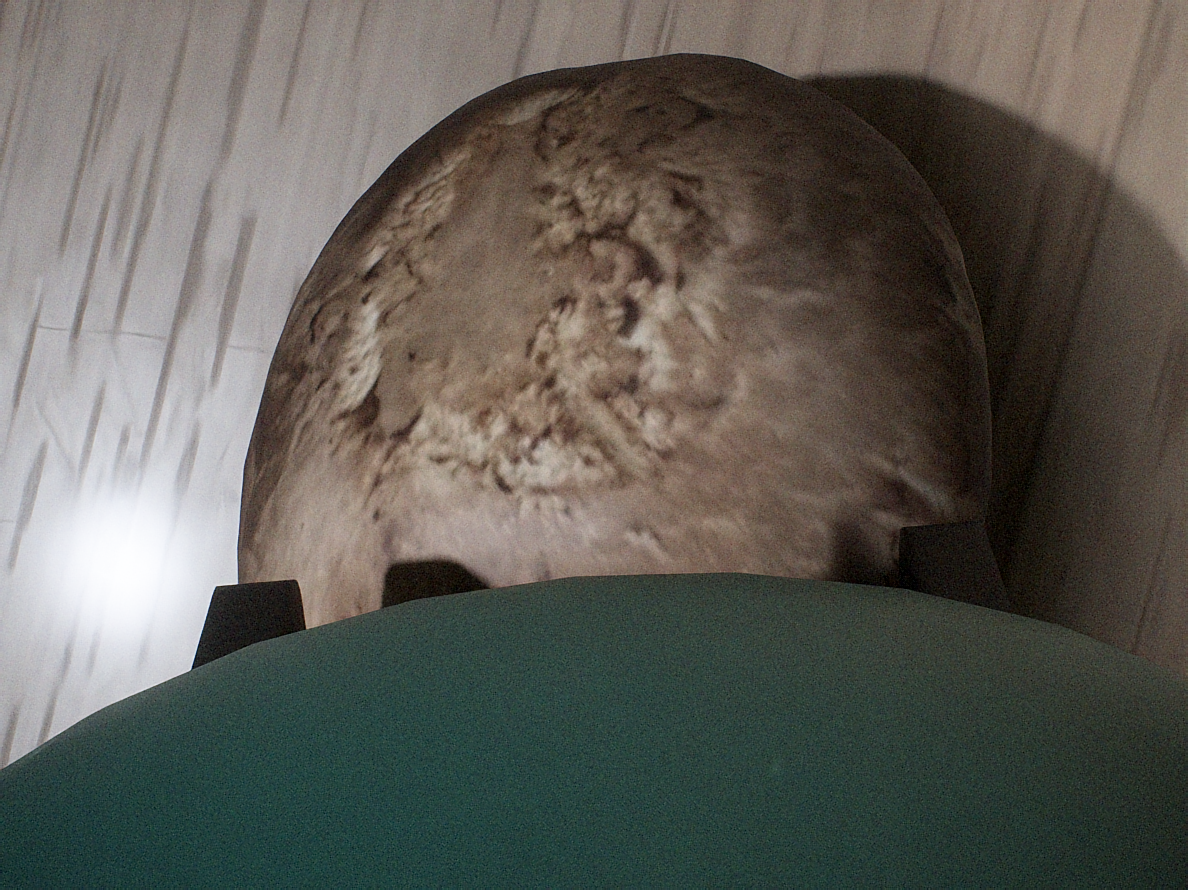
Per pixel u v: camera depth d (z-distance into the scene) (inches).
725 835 2.08
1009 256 5.25
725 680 2.33
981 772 2.21
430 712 2.32
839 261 4.18
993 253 5.26
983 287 5.27
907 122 5.32
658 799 2.13
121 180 5.88
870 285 4.18
